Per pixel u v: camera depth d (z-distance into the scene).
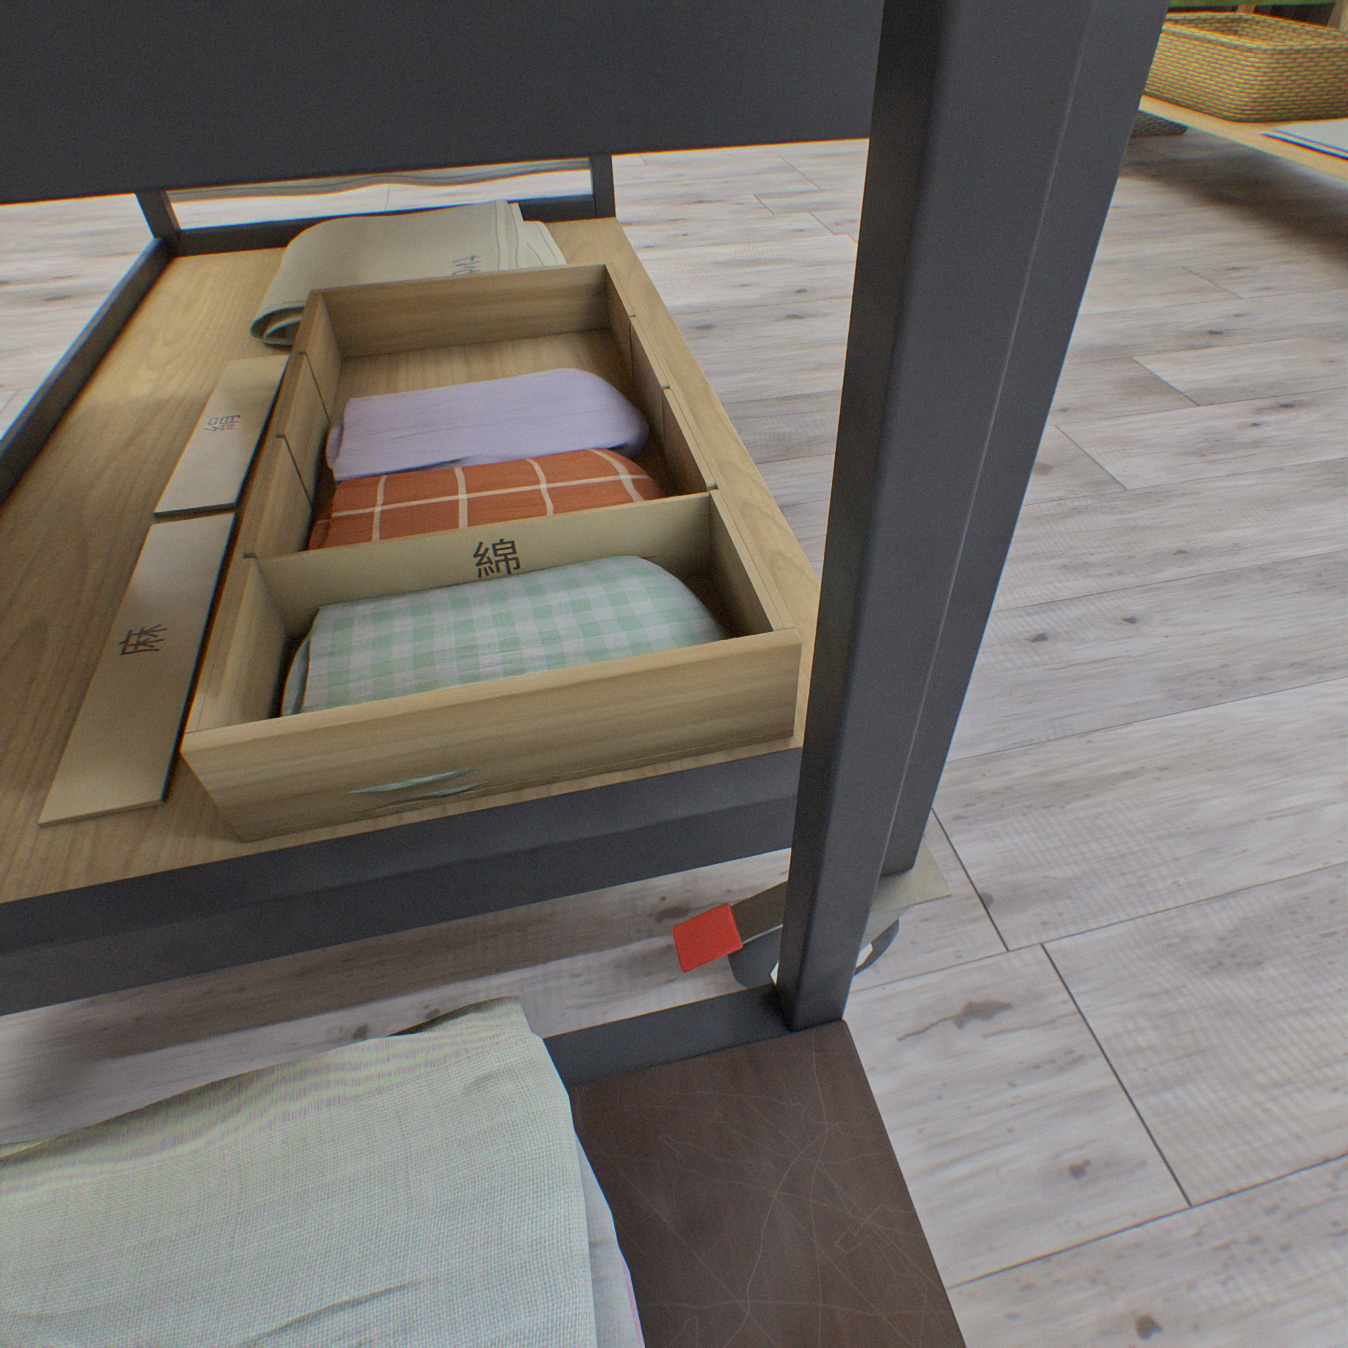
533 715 0.346
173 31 0.142
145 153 0.152
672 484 0.549
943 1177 0.428
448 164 0.166
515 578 0.443
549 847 0.331
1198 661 0.706
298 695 0.388
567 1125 0.168
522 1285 0.146
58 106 0.145
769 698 0.375
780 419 1.016
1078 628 0.737
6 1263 0.149
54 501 0.553
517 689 0.336
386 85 0.155
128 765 0.382
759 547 0.508
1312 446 0.968
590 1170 0.173
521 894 0.349
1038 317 0.223
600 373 0.670
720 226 1.571
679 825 0.342
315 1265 0.148
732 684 0.363
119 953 0.311
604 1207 0.167
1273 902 0.541
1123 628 0.737
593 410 0.579
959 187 0.107
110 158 0.152
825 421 1.012
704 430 0.613
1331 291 1.327
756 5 0.160
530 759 0.364
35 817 0.366
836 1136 0.263
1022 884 0.553
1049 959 0.515
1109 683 0.688
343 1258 0.149
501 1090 0.171
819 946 0.248
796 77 0.170
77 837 0.358
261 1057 0.473
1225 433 0.990
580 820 0.338
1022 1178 0.428
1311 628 0.736
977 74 0.098
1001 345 0.124
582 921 0.535
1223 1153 0.435
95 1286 0.146
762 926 0.431
